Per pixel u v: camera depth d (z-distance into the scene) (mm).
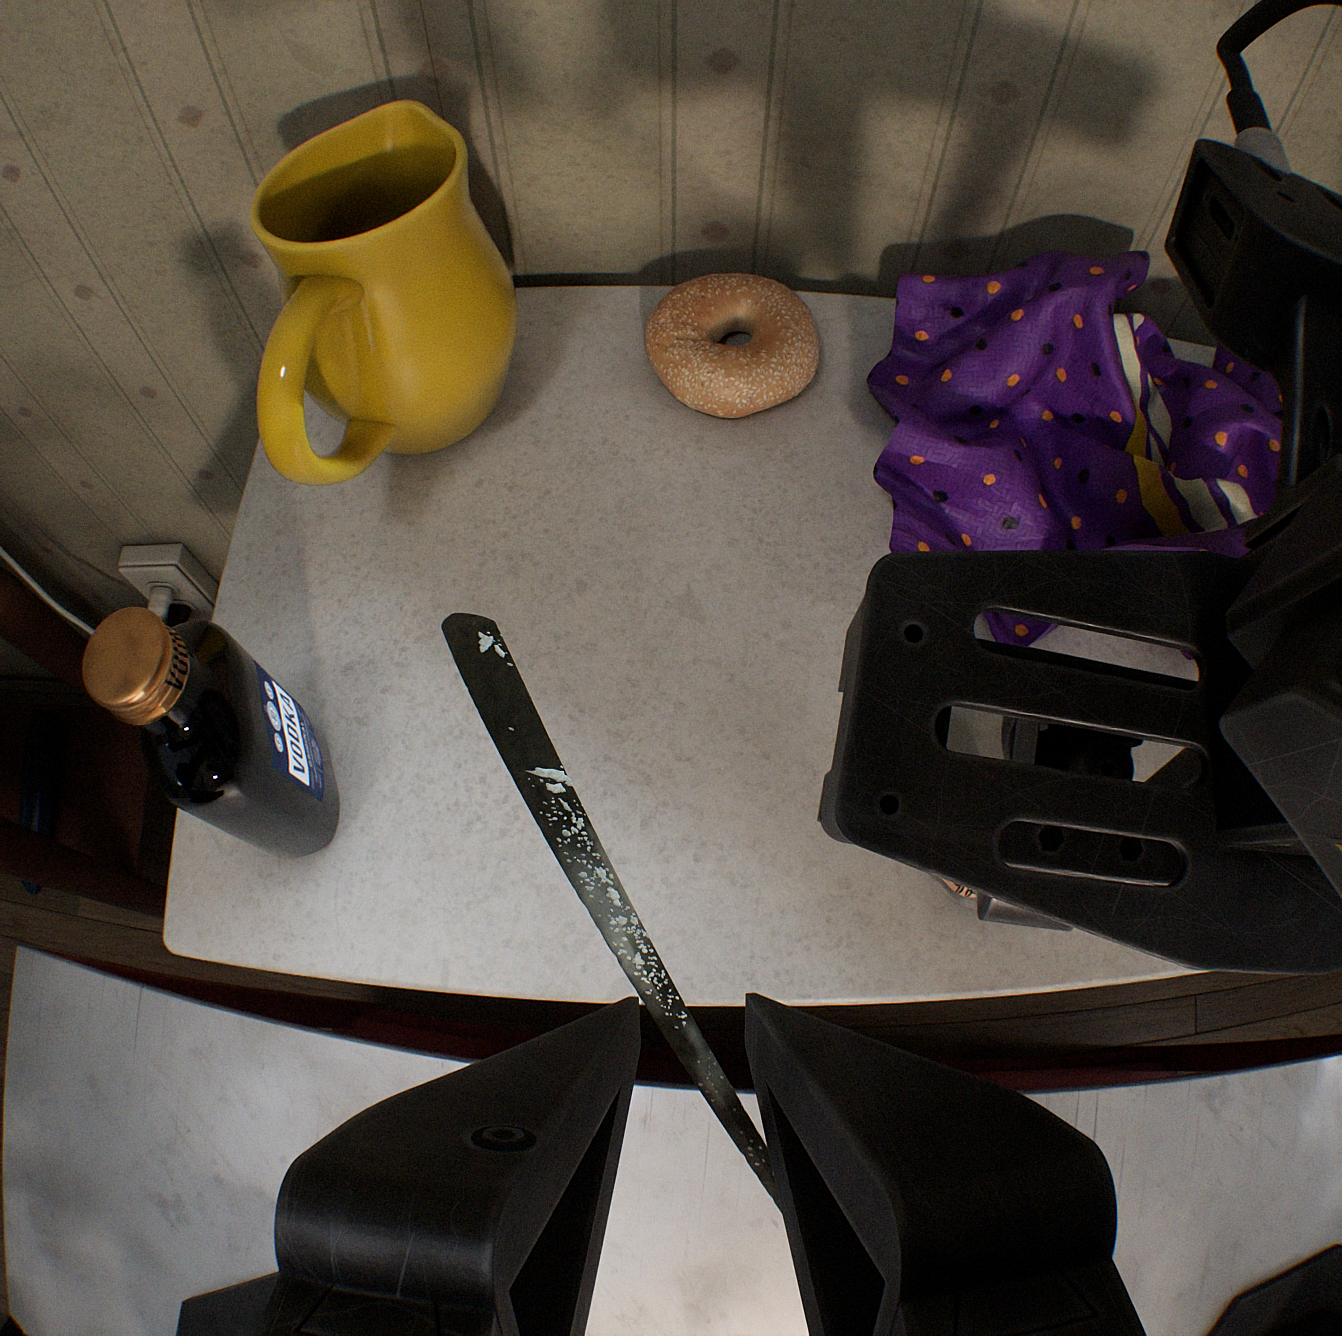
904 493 381
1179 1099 378
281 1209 60
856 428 418
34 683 1106
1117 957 325
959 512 384
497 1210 61
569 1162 85
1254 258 105
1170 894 117
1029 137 355
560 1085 92
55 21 258
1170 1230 349
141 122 333
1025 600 128
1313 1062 378
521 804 352
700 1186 373
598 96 354
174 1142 371
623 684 370
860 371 431
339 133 310
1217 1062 772
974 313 401
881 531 397
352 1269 58
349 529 399
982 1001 1063
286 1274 58
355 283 299
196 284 452
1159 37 281
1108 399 374
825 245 441
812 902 337
